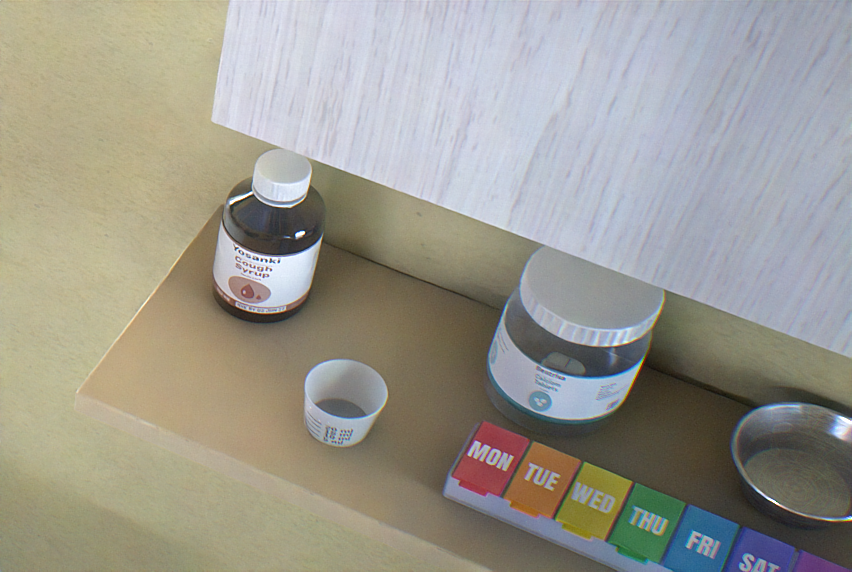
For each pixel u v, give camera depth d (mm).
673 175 804
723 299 842
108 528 1597
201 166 1221
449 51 811
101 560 1640
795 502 1102
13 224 1358
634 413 1140
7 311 1440
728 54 748
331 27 832
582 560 1073
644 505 1070
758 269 820
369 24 821
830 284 808
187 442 1115
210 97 1172
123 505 1560
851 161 759
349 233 1202
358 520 1090
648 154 802
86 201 1301
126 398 1132
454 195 871
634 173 813
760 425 1111
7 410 1539
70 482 1573
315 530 1457
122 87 1202
